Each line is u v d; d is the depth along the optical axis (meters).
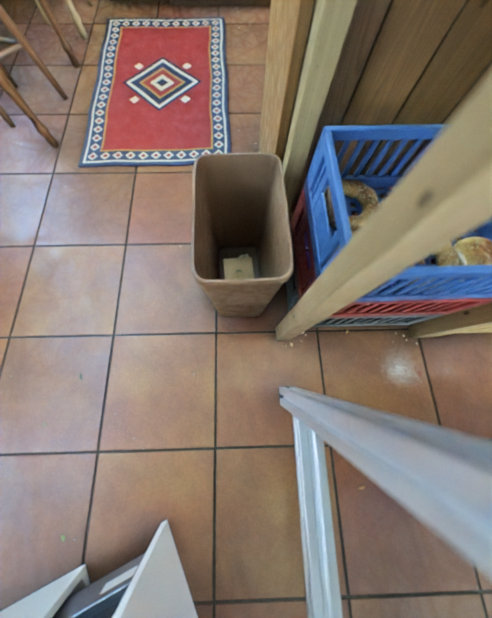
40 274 0.786
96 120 0.983
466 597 0.556
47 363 0.702
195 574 0.563
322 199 0.438
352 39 0.374
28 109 0.813
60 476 0.619
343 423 0.258
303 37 0.370
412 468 0.170
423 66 0.409
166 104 1.019
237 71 1.093
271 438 0.650
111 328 0.735
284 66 0.438
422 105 0.470
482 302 0.496
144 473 0.623
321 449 0.445
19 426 0.652
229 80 1.074
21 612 0.495
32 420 0.657
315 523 0.412
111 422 0.657
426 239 0.168
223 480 0.620
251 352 0.718
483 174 0.112
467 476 0.118
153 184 0.899
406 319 0.667
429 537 0.589
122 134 0.966
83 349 0.715
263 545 0.581
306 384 0.692
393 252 0.185
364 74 0.419
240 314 0.703
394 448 0.173
